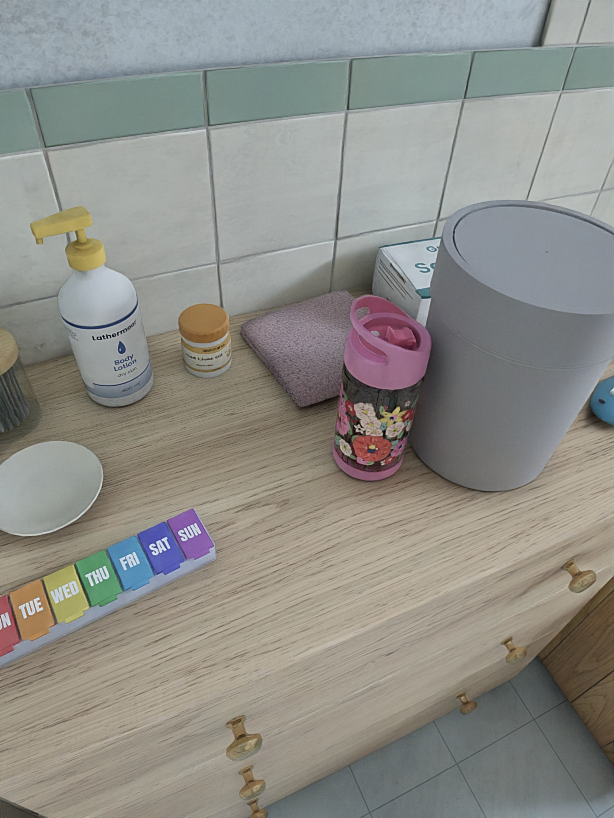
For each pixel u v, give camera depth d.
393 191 0.679
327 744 0.778
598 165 0.796
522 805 1.040
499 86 0.637
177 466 0.537
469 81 0.617
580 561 0.648
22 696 0.388
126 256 0.592
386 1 0.529
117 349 0.531
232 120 0.540
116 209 0.552
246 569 0.466
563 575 0.661
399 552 0.483
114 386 0.561
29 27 0.428
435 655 0.663
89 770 0.435
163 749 0.475
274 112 0.551
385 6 0.532
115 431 0.564
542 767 1.088
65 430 0.562
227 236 0.627
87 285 0.495
